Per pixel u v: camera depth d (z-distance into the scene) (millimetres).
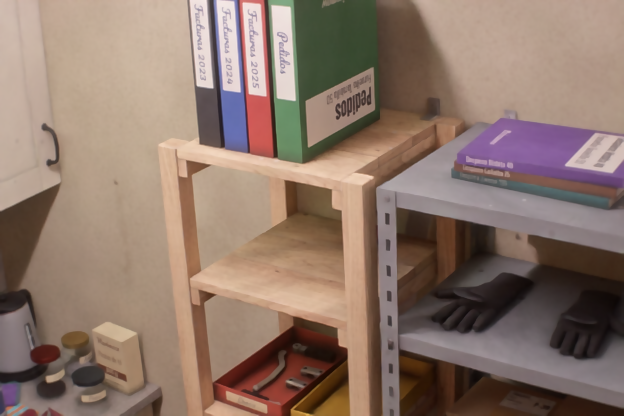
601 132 2044
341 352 2653
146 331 3102
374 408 2208
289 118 2096
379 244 2036
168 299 3005
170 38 2681
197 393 2456
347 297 2121
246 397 2445
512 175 1942
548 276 2271
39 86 2945
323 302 2220
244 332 2888
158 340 3087
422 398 2493
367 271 2085
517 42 2186
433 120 2315
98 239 3080
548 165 1905
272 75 2098
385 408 2166
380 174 2153
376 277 2117
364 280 2085
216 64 2155
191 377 2448
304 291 2267
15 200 2947
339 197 2055
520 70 2204
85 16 2814
